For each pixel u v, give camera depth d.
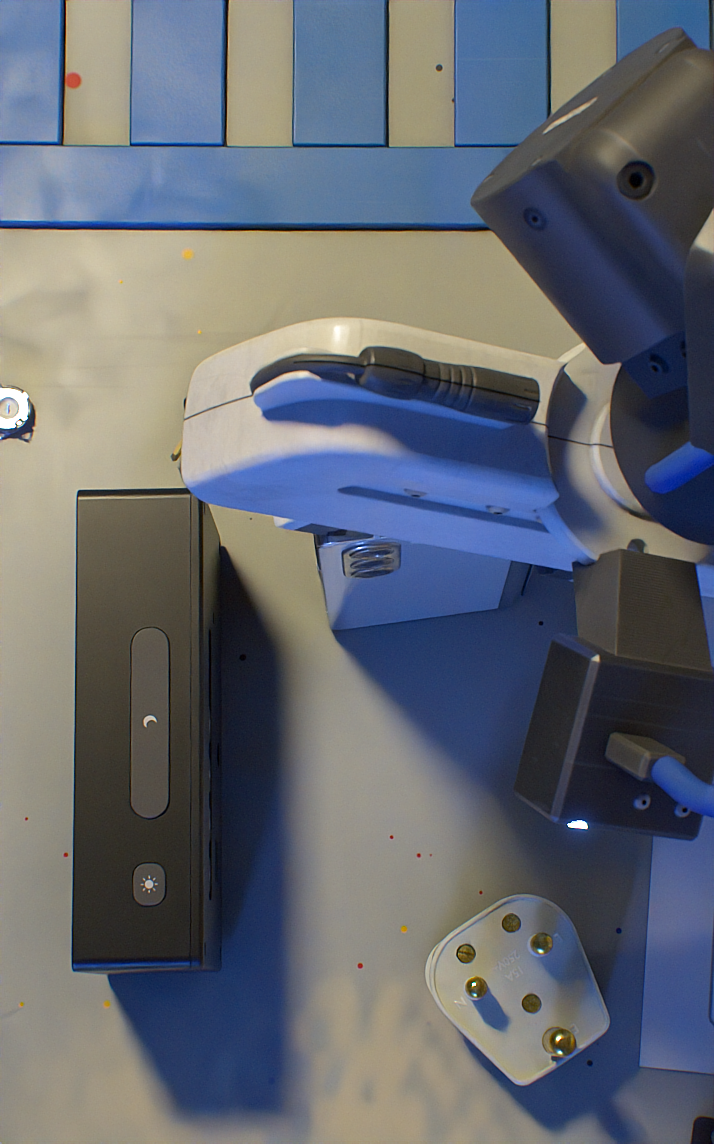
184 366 0.826
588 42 0.847
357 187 0.833
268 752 0.800
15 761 0.800
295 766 0.799
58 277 0.832
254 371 0.555
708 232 0.458
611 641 0.549
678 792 0.522
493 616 0.808
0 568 0.812
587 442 0.569
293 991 0.785
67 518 0.815
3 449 0.820
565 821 0.548
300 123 0.838
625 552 0.558
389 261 0.832
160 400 0.823
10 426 0.817
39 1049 0.782
